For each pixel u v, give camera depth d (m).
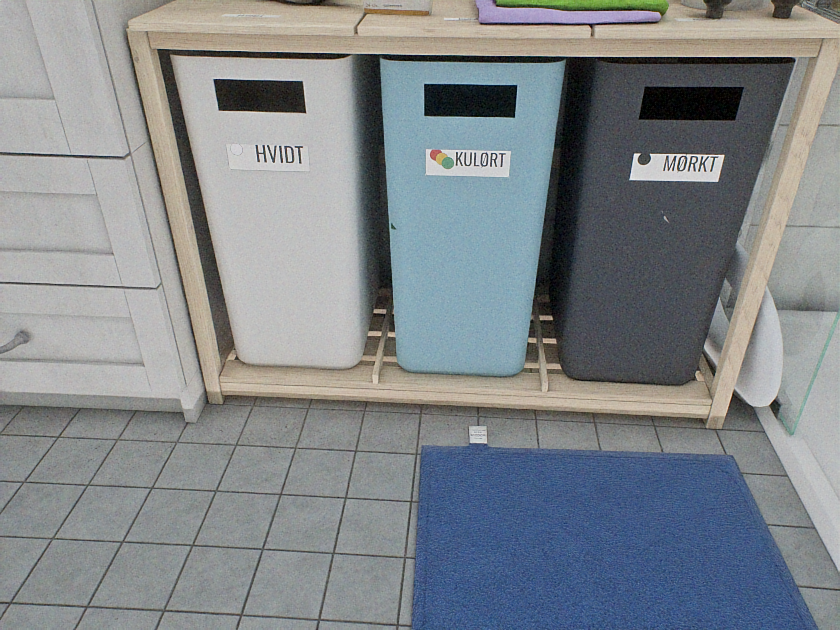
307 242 1.072
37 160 0.927
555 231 1.317
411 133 0.962
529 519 1.006
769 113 0.914
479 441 1.142
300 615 0.885
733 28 0.822
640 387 1.175
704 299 1.075
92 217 0.976
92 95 0.874
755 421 1.193
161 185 1.023
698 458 1.111
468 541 0.973
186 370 1.140
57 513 1.028
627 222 1.013
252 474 1.089
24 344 1.109
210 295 1.233
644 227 1.015
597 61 0.912
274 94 1.272
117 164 0.921
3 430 1.181
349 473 1.090
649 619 0.875
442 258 1.070
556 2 0.848
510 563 0.943
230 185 1.028
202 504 1.039
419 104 0.939
